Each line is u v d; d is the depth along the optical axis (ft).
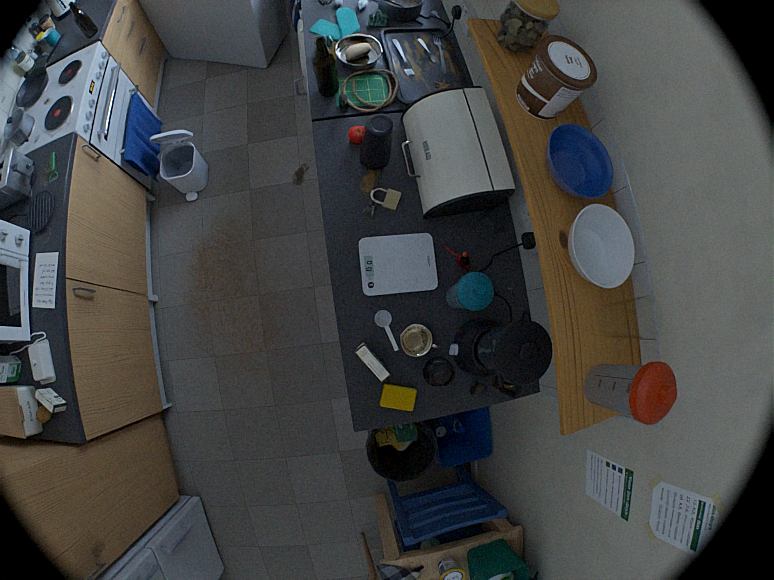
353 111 3.919
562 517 3.047
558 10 1.775
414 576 3.682
